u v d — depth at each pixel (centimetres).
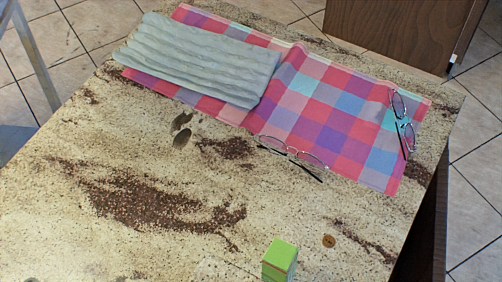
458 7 204.6
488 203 199.4
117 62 111.2
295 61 110.4
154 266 87.0
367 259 88.2
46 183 95.2
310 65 111.3
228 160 98.4
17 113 219.3
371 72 110.6
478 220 195.5
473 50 242.1
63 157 98.3
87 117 103.3
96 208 92.6
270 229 90.9
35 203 93.0
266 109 104.0
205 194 94.4
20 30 147.0
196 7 120.5
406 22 220.8
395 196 94.7
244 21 118.3
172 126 102.4
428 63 230.5
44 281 85.4
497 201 199.9
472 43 244.5
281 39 115.4
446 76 233.3
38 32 244.7
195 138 101.0
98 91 106.9
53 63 234.5
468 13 204.4
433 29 217.0
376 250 89.1
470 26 208.1
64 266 86.8
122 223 91.2
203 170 97.1
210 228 90.9
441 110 105.4
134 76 109.0
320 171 93.6
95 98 105.9
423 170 97.7
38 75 161.1
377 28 230.2
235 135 101.4
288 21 250.8
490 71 235.3
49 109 220.7
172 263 87.4
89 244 89.0
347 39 242.7
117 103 105.3
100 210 92.4
